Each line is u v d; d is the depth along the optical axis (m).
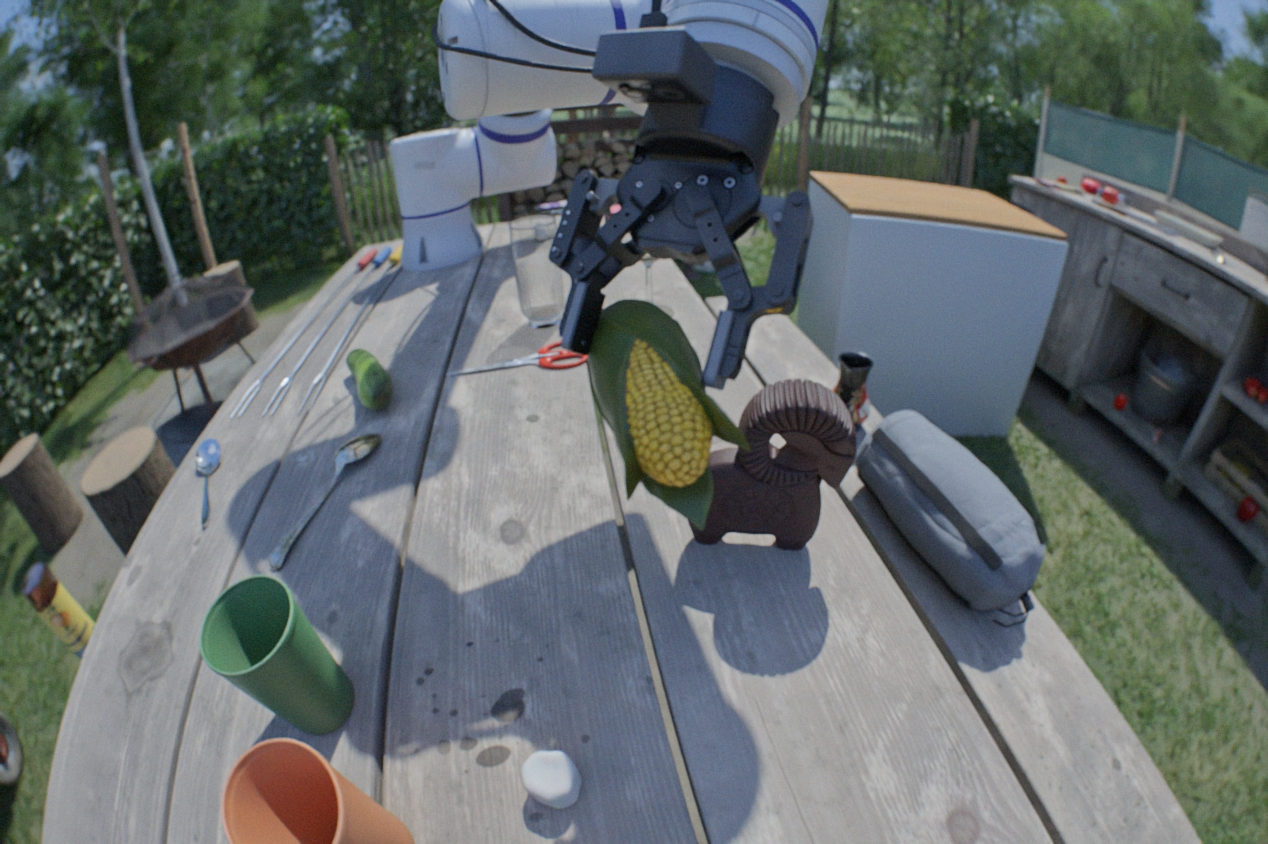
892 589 0.363
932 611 0.660
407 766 0.238
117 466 0.849
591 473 0.481
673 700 0.295
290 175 3.142
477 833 0.210
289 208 3.301
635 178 0.270
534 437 0.526
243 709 0.238
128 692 0.205
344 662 0.293
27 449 0.847
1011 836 0.191
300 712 0.219
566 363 0.656
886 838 0.208
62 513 1.003
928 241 1.349
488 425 0.543
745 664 0.317
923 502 0.693
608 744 0.269
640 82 0.194
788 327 1.429
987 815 0.207
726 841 0.216
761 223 4.107
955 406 1.659
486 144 0.946
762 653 0.324
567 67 0.279
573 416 0.558
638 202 0.259
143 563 0.320
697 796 0.241
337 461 0.457
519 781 0.242
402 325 0.769
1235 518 1.075
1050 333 1.869
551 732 0.273
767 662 0.318
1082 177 1.973
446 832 0.207
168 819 0.143
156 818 0.135
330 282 0.991
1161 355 1.582
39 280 1.457
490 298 0.850
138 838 0.111
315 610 0.326
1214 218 1.442
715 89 0.234
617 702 0.294
